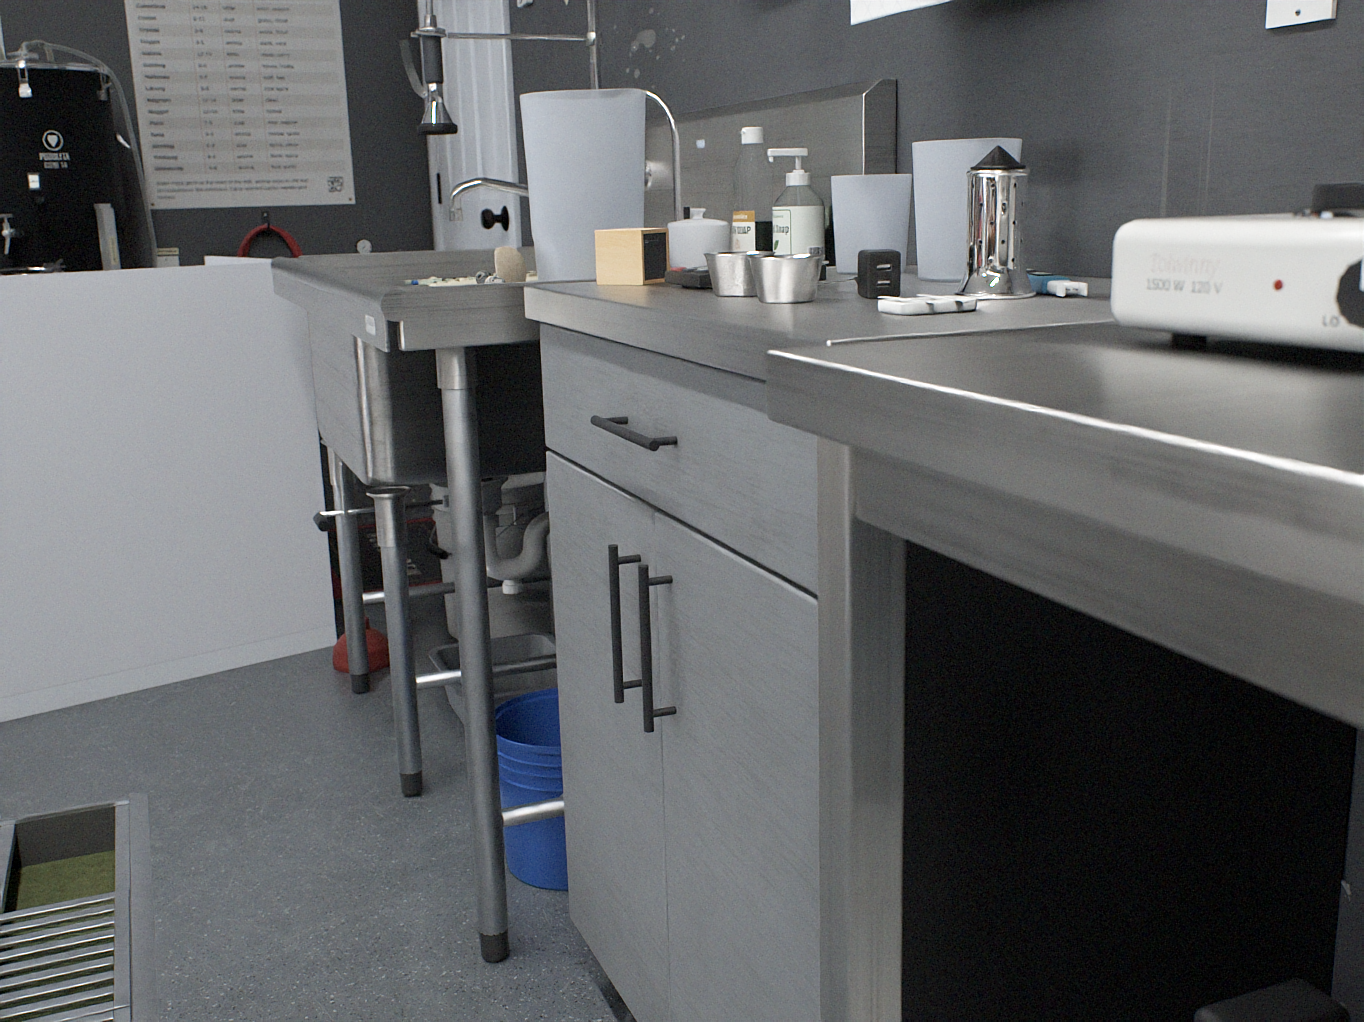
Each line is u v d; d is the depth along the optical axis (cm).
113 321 273.4
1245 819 114.3
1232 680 110.5
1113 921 110.8
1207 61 125.0
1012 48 151.5
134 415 278.8
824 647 78.6
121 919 194.2
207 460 289.6
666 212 239.2
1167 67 129.8
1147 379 60.1
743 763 113.4
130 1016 170.8
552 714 216.0
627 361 129.1
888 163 176.0
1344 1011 83.2
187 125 411.2
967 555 64.4
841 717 77.6
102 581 280.3
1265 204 120.6
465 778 240.0
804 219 181.4
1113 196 138.8
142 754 254.6
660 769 133.4
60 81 347.7
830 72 190.0
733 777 115.8
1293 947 119.8
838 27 186.6
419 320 157.1
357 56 426.1
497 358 221.1
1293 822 116.6
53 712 277.2
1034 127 149.5
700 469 115.0
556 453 157.1
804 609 99.3
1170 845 111.6
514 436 224.9
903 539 75.9
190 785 240.3
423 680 229.9
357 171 432.9
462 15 376.7
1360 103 110.3
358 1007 172.4
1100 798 107.6
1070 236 145.8
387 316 155.6
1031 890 106.8
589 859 160.9
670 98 244.7
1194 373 61.6
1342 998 121.9
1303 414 50.1
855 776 77.8
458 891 200.7
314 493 305.6
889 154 175.8
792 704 103.1
